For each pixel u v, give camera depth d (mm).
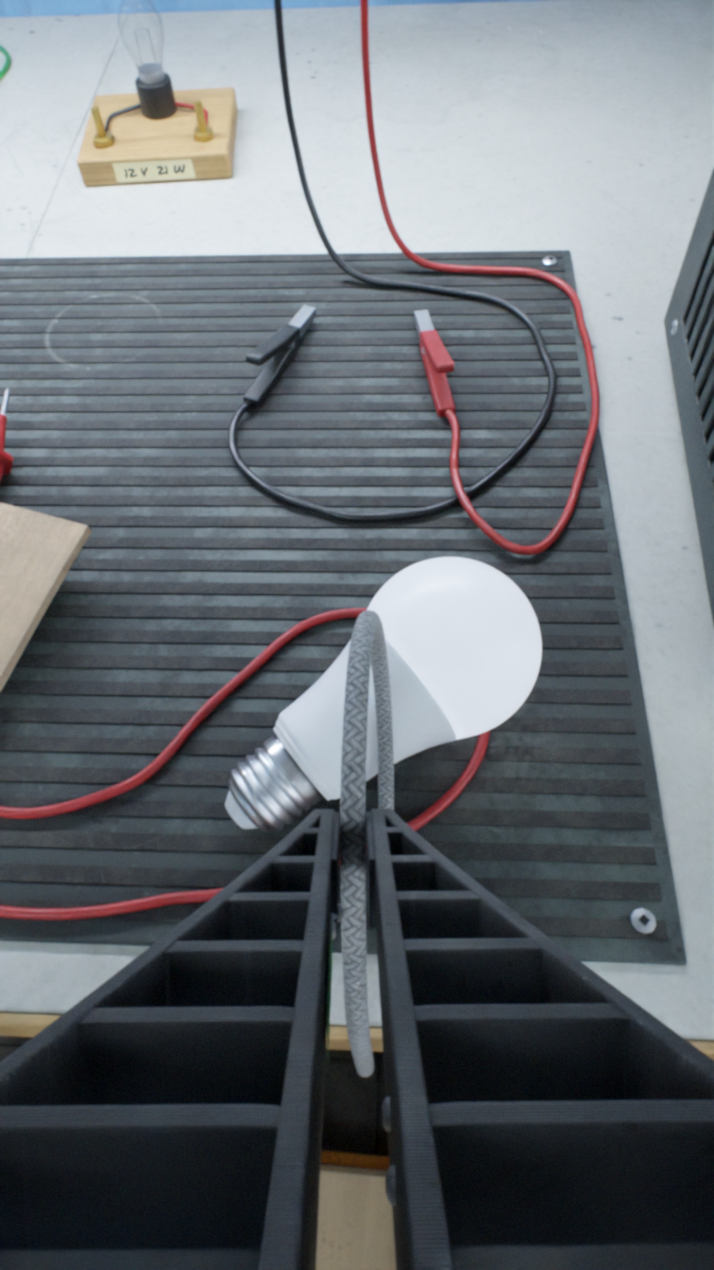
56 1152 66
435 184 478
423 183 480
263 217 468
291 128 391
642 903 256
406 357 395
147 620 320
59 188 493
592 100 522
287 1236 54
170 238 461
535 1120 66
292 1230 54
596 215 455
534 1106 68
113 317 421
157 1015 83
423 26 587
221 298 425
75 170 503
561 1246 67
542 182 475
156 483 358
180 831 274
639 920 250
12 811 276
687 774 280
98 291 434
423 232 454
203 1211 66
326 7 615
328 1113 941
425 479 352
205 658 309
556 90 531
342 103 533
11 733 296
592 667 300
